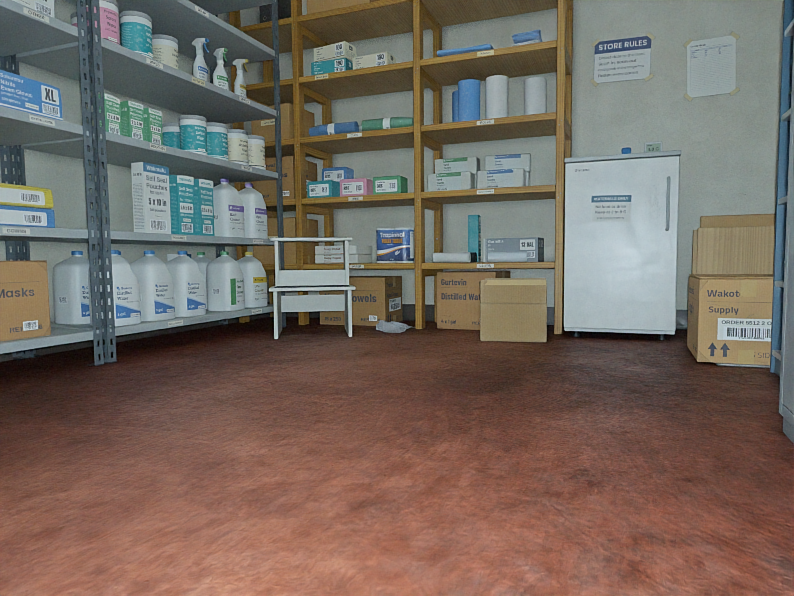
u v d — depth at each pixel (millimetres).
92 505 905
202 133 2683
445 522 834
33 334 1949
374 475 1018
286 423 1349
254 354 2348
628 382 1752
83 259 2382
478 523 830
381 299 3287
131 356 2329
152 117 2407
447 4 3078
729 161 2896
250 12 3671
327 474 1025
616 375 1857
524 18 3208
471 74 3187
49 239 2140
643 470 1029
